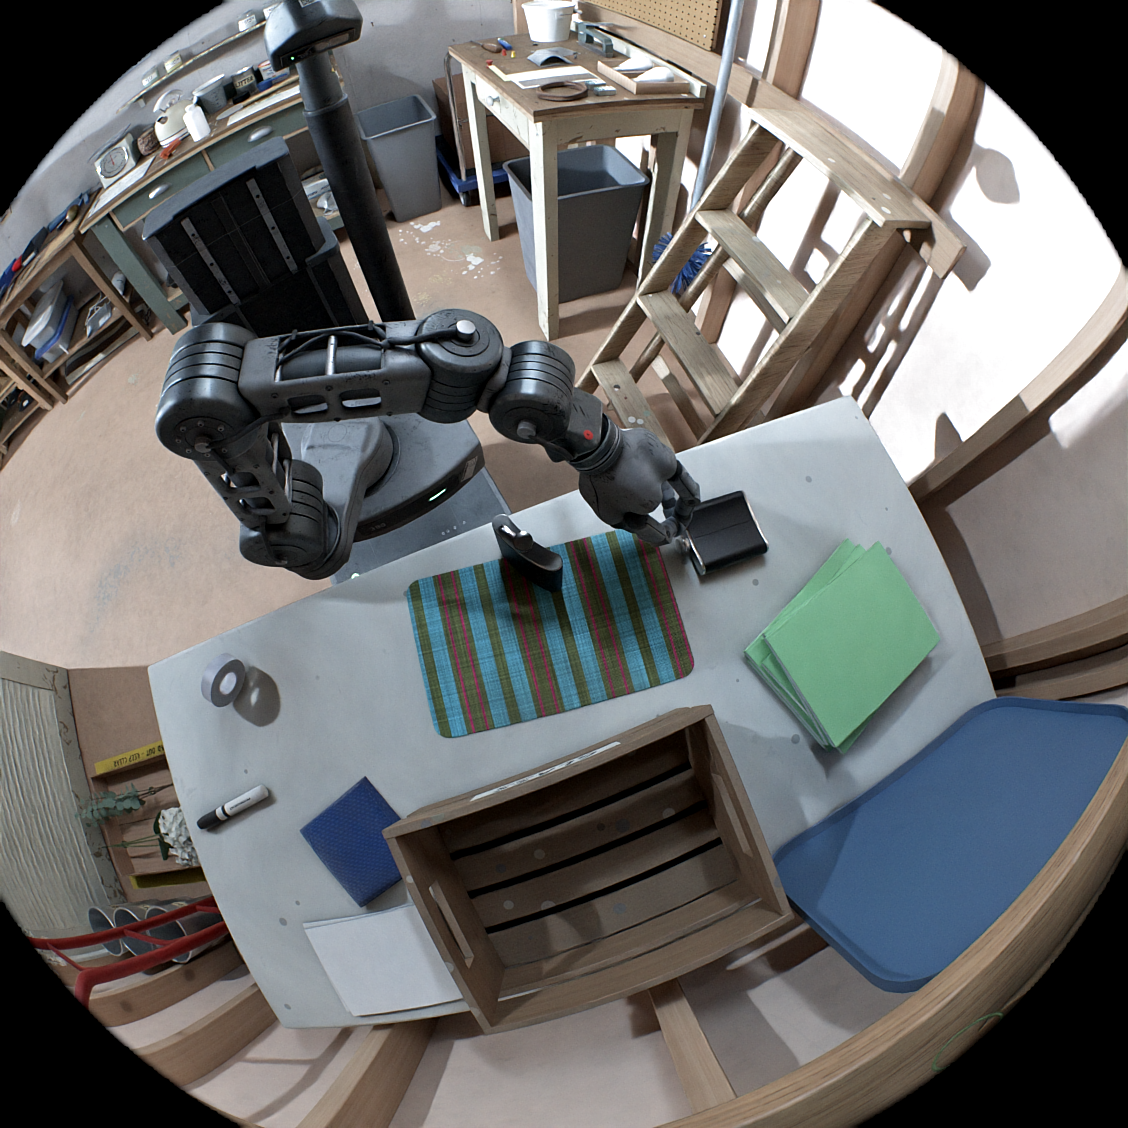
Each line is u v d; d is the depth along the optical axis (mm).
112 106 752
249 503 525
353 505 734
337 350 383
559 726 612
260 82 1124
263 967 501
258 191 466
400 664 636
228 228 488
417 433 834
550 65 917
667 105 872
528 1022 367
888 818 499
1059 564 631
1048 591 673
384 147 1493
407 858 431
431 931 400
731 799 458
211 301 572
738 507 666
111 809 1099
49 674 1228
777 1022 375
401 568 673
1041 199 339
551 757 601
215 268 527
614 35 1037
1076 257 338
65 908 755
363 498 768
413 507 830
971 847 352
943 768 521
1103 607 514
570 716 615
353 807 577
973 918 260
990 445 670
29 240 1046
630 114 907
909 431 957
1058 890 79
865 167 590
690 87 854
